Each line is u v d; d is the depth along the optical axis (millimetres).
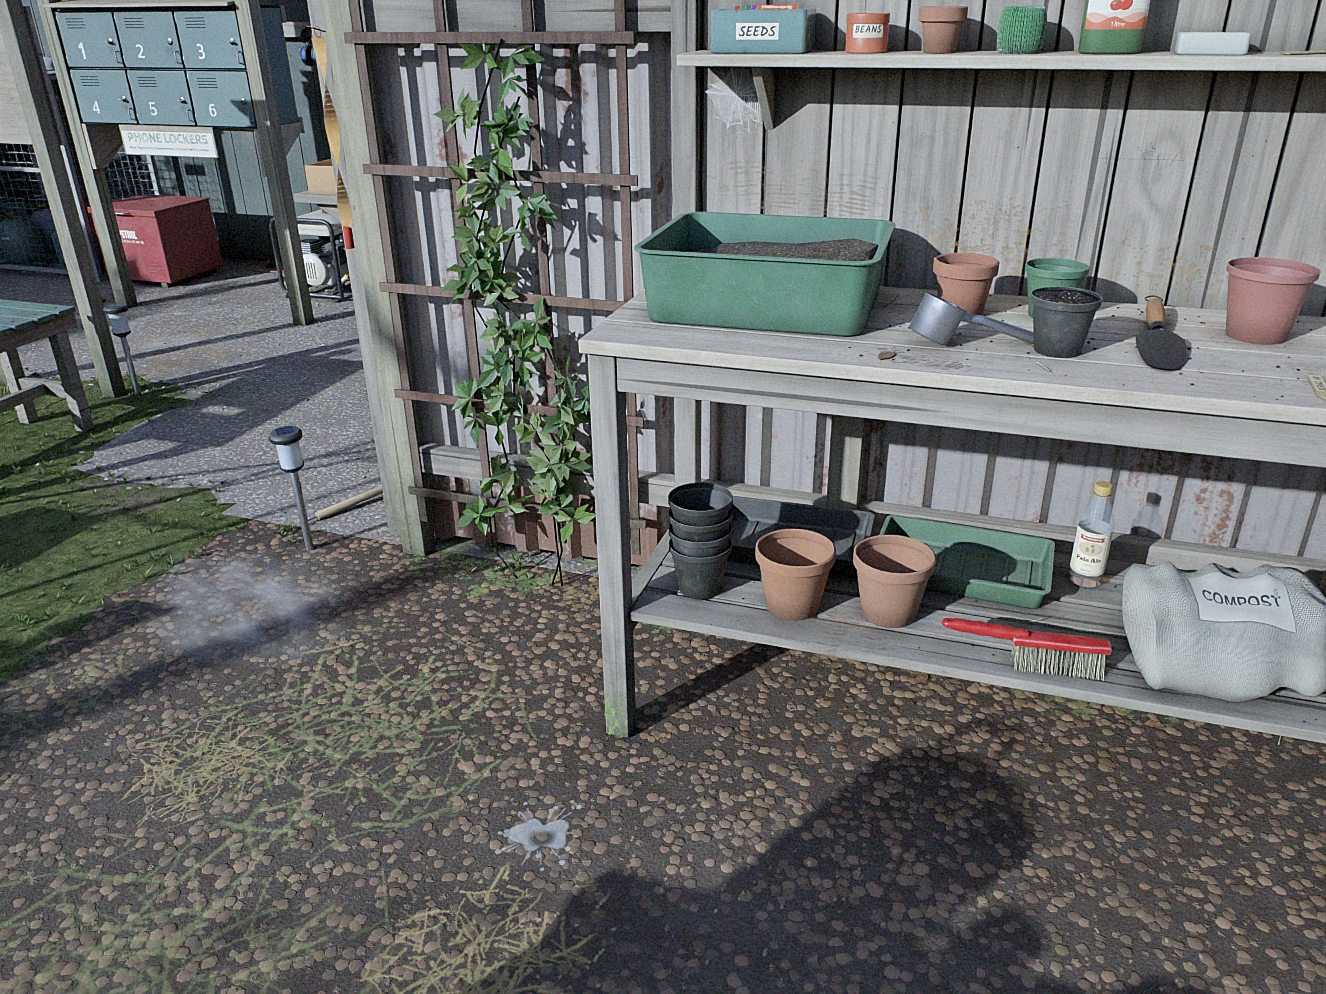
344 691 2200
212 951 1600
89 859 1776
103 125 4693
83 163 4693
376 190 2280
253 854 1782
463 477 2588
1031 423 1514
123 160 5896
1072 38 1708
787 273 1634
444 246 2371
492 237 2212
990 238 1886
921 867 1738
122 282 4937
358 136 2251
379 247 2357
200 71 4298
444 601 2525
